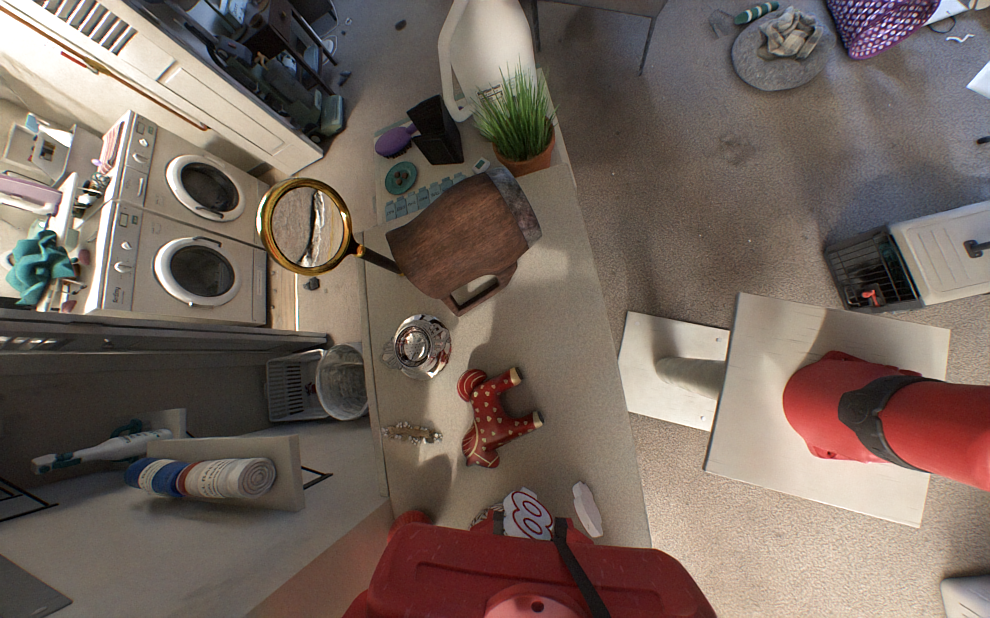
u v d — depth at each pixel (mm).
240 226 1755
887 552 815
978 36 885
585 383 358
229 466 389
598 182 1297
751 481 407
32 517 444
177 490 429
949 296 663
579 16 1440
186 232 1434
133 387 946
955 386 229
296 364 1609
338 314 1658
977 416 196
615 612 110
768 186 1078
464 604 121
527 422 338
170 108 1397
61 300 1206
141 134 1267
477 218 291
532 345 384
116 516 428
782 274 1029
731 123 1147
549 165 503
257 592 232
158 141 1344
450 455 399
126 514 434
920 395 245
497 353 397
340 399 1210
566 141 1369
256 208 1892
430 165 595
